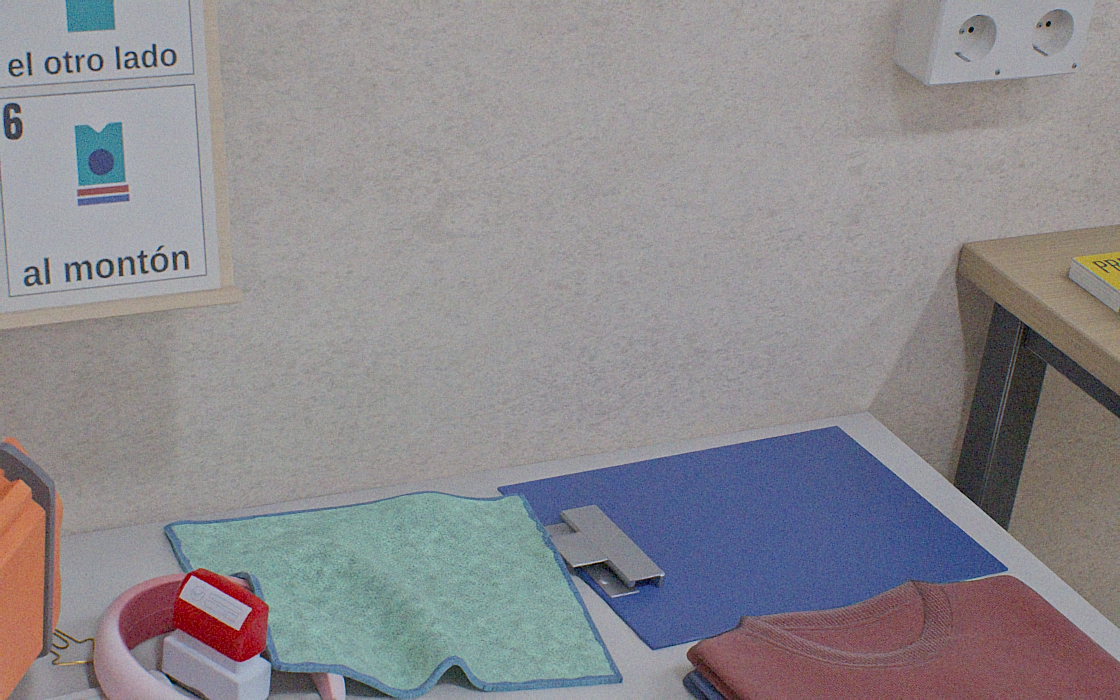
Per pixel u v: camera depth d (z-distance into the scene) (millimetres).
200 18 1694
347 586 1873
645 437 2128
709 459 2116
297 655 1750
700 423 2150
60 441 1864
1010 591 1928
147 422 1891
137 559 1884
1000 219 2206
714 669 1790
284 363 1925
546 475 2065
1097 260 2152
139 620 1774
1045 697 1817
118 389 1867
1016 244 2204
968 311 2238
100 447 1882
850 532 2045
